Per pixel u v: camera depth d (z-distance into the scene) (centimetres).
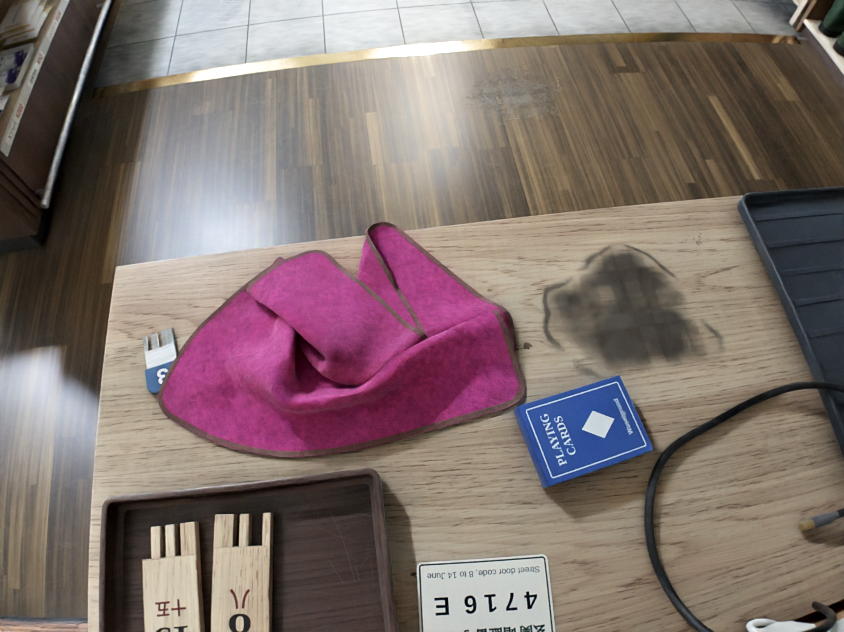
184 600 33.5
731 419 40.2
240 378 40.5
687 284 45.7
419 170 152.5
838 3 162.8
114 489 37.9
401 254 46.8
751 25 187.3
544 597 34.7
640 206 49.4
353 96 166.2
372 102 164.9
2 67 132.5
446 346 40.8
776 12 192.9
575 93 167.0
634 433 38.0
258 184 150.4
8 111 126.3
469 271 46.3
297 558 35.7
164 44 180.1
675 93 168.0
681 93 168.1
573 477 36.6
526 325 43.9
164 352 42.5
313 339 39.6
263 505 37.2
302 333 40.0
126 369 42.2
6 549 105.6
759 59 178.2
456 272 46.2
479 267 46.4
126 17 189.1
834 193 49.0
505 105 164.3
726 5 192.8
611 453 37.3
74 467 114.5
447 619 34.2
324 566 35.4
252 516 36.9
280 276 43.9
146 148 157.5
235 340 42.7
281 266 44.8
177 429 40.1
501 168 152.7
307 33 180.6
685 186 150.2
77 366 125.6
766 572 35.0
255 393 40.3
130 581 34.7
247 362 40.1
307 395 39.3
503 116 162.1
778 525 36.5
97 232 143.6
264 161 154.3
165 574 34.2
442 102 164.8
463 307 43.9
